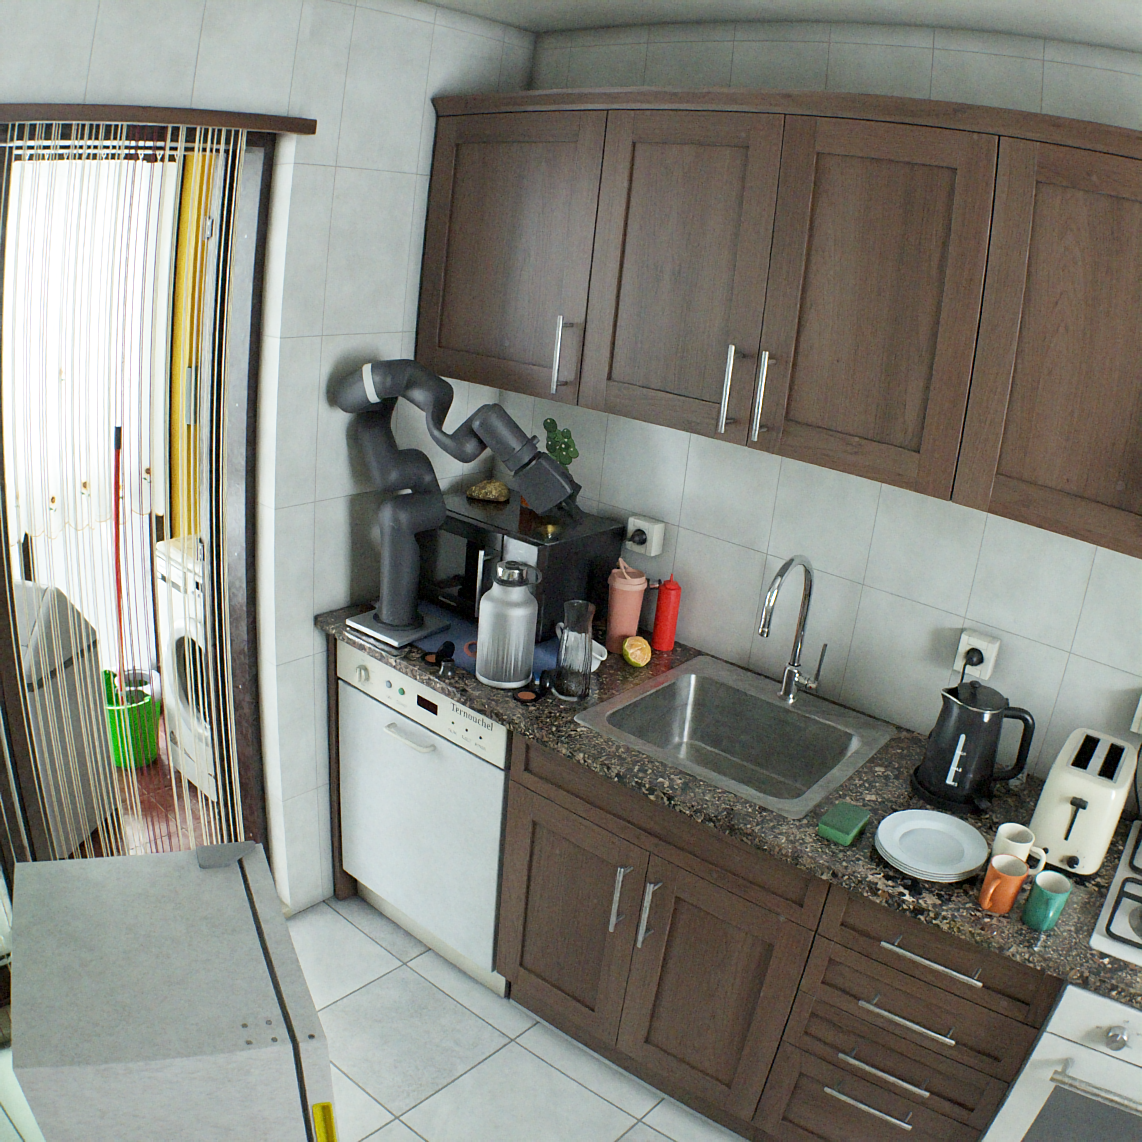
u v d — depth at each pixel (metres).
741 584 2.304
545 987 2.160
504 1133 1.925
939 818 1.667
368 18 1.935
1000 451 1.538
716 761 2.230
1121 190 1.289
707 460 2.298
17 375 2.655
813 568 2.174
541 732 1.934
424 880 2.382
